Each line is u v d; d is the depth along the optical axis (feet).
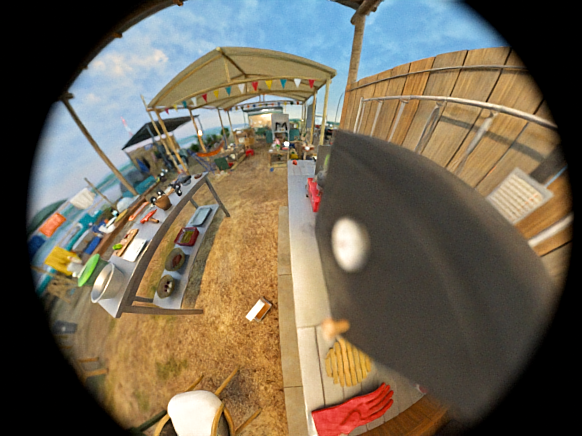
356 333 0.312
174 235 4.351
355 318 0.342
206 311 2.490
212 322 2.301
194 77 2.803
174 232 4.481
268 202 6.296
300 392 1.195
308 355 0.687
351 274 0.415
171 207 2.062
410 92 0.670
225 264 3.759
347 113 2.354
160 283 1.907
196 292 2.833
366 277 0.313
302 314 0.983
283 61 3.374
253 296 3.116
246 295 3.108
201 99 5.905
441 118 0.493
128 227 4.160
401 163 0.185
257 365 1.677
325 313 0.988
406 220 0.178
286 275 3.683
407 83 0.630
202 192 7.146
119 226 1.786
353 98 1.884
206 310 2.512
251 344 2.087
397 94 0.862
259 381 1.349
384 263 0.240
